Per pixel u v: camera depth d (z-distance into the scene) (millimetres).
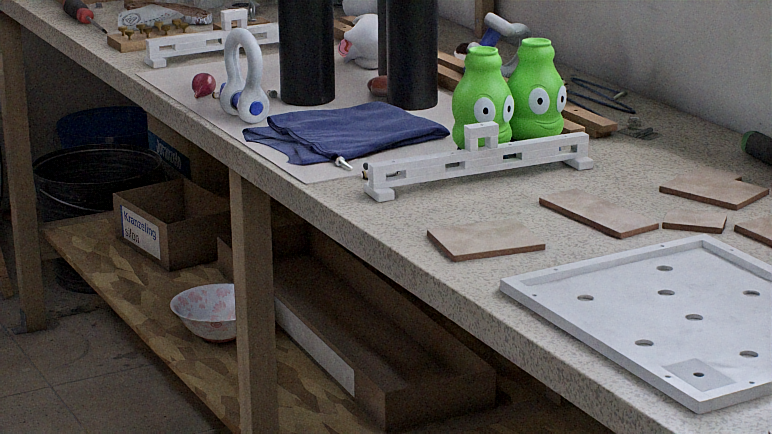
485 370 2625
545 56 2066
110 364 3366
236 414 2639
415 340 2897
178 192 3467
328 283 3154
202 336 2884
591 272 1725
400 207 1936
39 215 4230
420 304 3062
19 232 3439
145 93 2461
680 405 1437
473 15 2800
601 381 1484
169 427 3097
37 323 3521
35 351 3429
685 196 1957
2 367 3355
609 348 1528
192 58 2619
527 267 1751
